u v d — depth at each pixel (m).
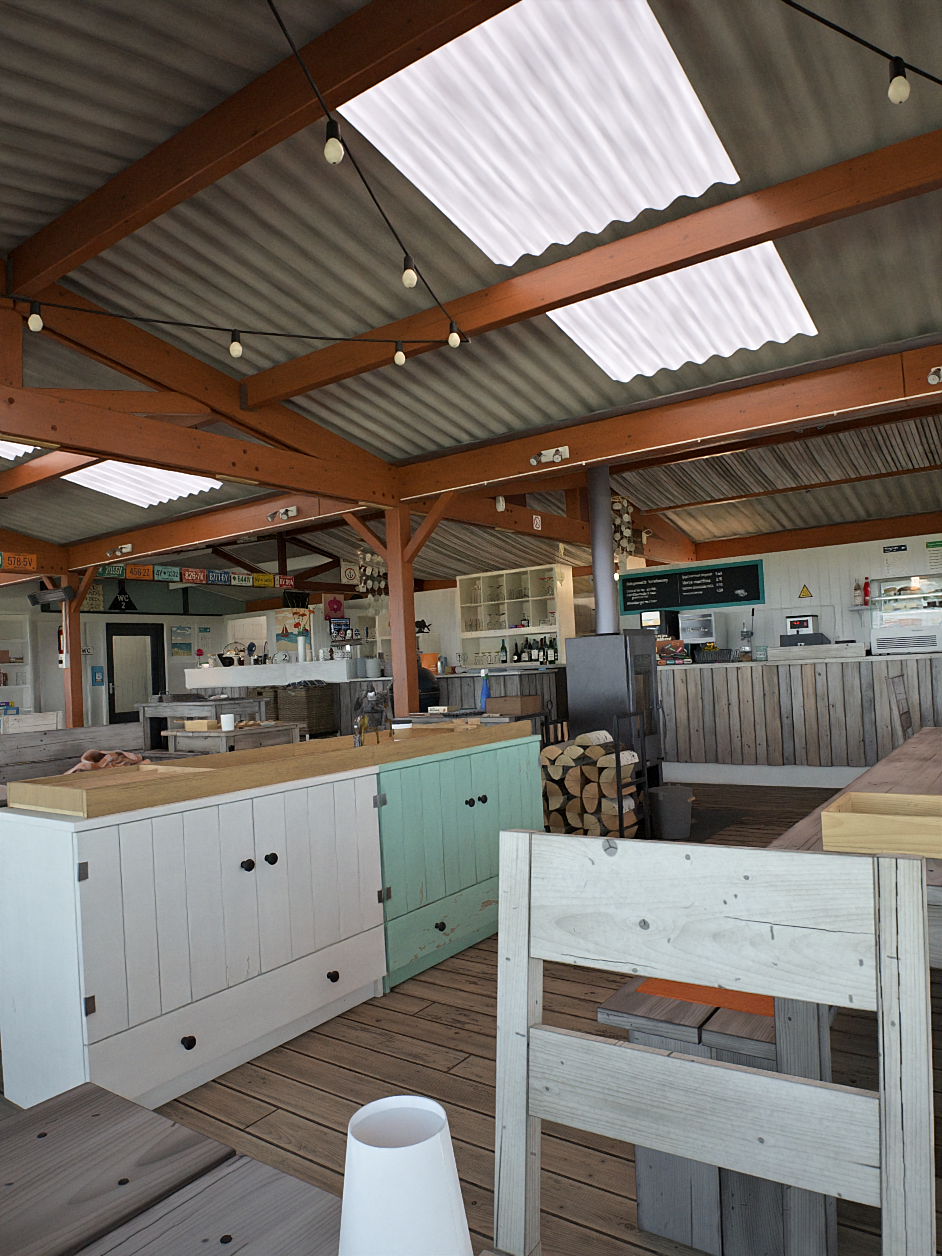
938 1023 2.251
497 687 7.880
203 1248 0.441
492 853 3.225
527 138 2.630
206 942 2.134
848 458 6.829
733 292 3.384
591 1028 2.372
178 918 2.073
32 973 1.993
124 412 3.781
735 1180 1.396
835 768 6.199
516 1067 0.859
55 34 2.096
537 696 4.867
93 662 11.999
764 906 0.749
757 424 3.999
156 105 2.509
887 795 1.384
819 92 2.392
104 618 12.106
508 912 0.888
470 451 4.993
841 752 6.100
